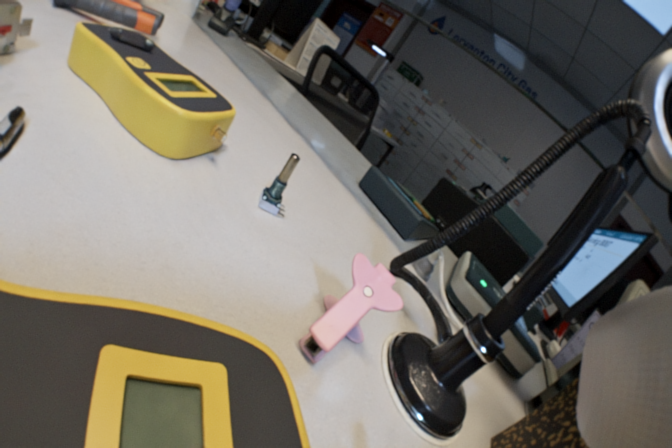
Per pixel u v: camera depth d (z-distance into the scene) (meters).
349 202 0.278
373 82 1.501
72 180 0.089
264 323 0.109
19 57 0.104
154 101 0.124
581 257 0.646
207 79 0.279
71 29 0.164
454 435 0.117
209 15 0.733
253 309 0.111
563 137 0.117
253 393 0.056
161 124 0.129
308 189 0.236
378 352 0.140
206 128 0.150
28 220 0.067
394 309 0.114
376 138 3.872
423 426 0.112
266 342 0.103
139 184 0.115
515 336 0.225
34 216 0.069
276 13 0.995
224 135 0.158
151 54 0.157
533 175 0.128
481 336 0.116
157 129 0.130
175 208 0.121
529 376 0.263
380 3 3.901
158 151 0.136
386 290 0.119
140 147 0.132
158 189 0.121
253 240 0.142
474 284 0.245
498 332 0.115
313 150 0.330
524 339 0.220
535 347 0.224
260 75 0.475
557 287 0.636
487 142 3.373
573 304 0.487
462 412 0.123
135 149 0.128
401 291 0.209
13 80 0.092
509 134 3.201
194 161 0.157
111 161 0.111
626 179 0.082
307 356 0.110
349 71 0.987
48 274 0.063
